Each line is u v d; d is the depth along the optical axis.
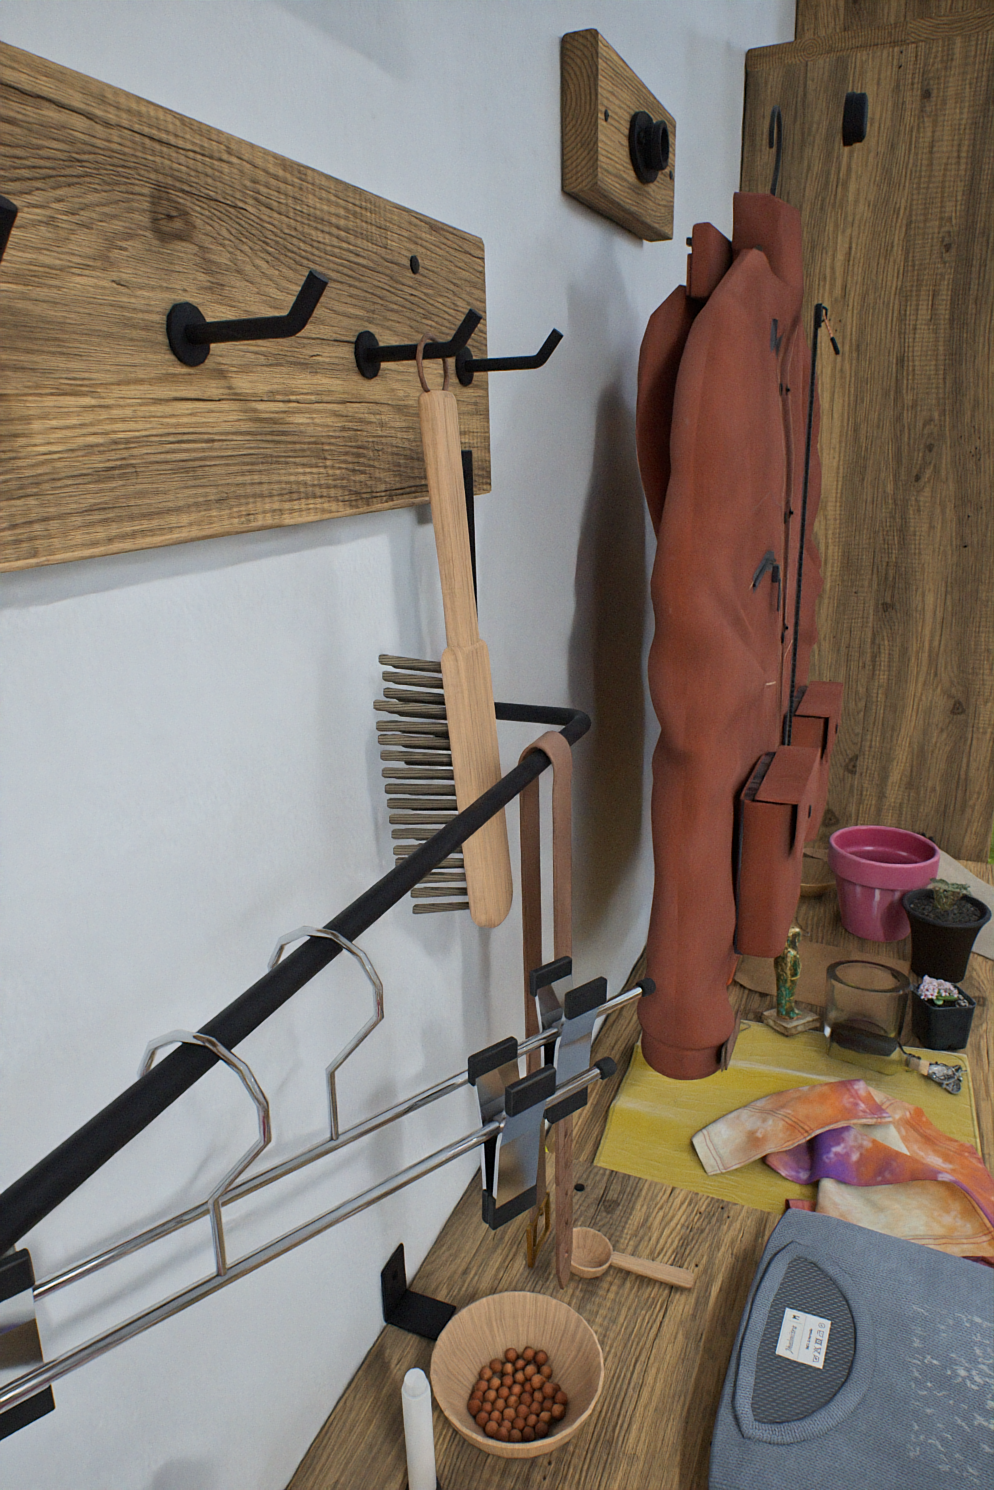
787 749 0.918
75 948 0.396
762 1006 1.201
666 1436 0.611
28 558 0.328
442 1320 0.692
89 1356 0.297
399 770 0.557
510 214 0.713
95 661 0.391
